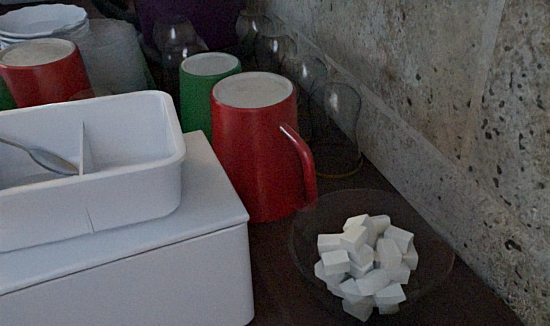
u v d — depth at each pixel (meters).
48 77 0.503
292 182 0.474
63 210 0.303
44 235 0.310
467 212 0.424
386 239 0.379
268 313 0.396
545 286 0.362
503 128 0.366
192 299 0.350
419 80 0.449
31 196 0.291
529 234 0.370
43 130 0.367
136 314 0.338
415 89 0.458
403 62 0.466
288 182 0.470
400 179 0.513
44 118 0.364
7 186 0.361
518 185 0.365
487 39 0.367
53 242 0.319
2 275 0.300
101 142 0.381
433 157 0.458
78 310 0.319
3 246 0.306
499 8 0.351
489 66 0.370
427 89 0.441
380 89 0.516
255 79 0.477
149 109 0.381
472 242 0.427
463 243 0.439
